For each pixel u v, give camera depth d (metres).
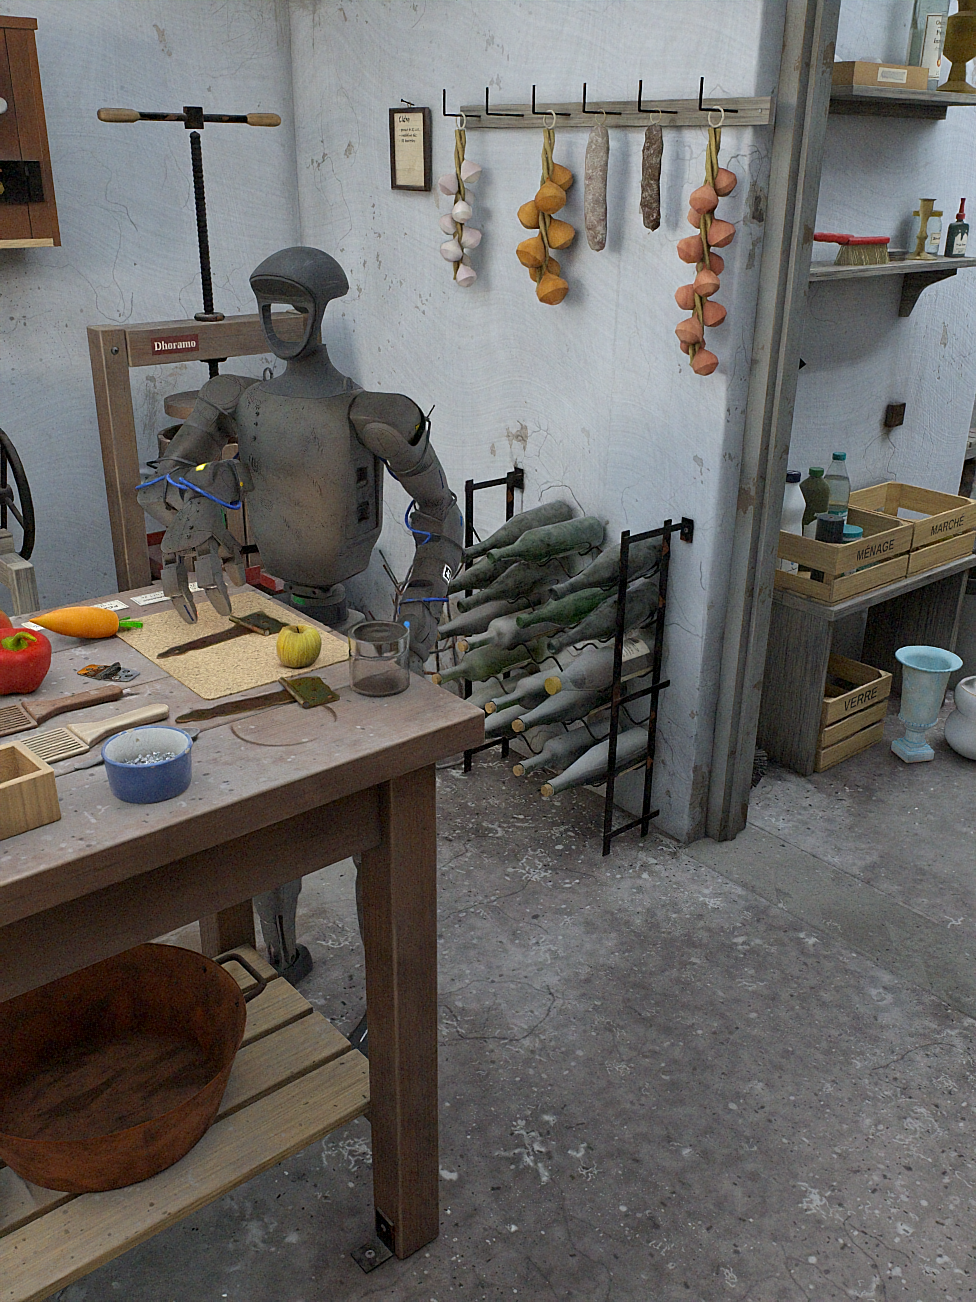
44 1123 1.570
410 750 1.307
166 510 1.699
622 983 2.222
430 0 2.631
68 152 2.813
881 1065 2.032
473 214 2.696
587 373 2.539
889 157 2.865
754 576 2.443
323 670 1.464
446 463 3.006
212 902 1.262
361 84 2.893
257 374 3.325
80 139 2.821
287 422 1.683
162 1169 1.494
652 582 2.546
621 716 2.730
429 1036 1.541
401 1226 1.633
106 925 1.183
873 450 3.228
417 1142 1.595
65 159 2.813
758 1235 1.709
